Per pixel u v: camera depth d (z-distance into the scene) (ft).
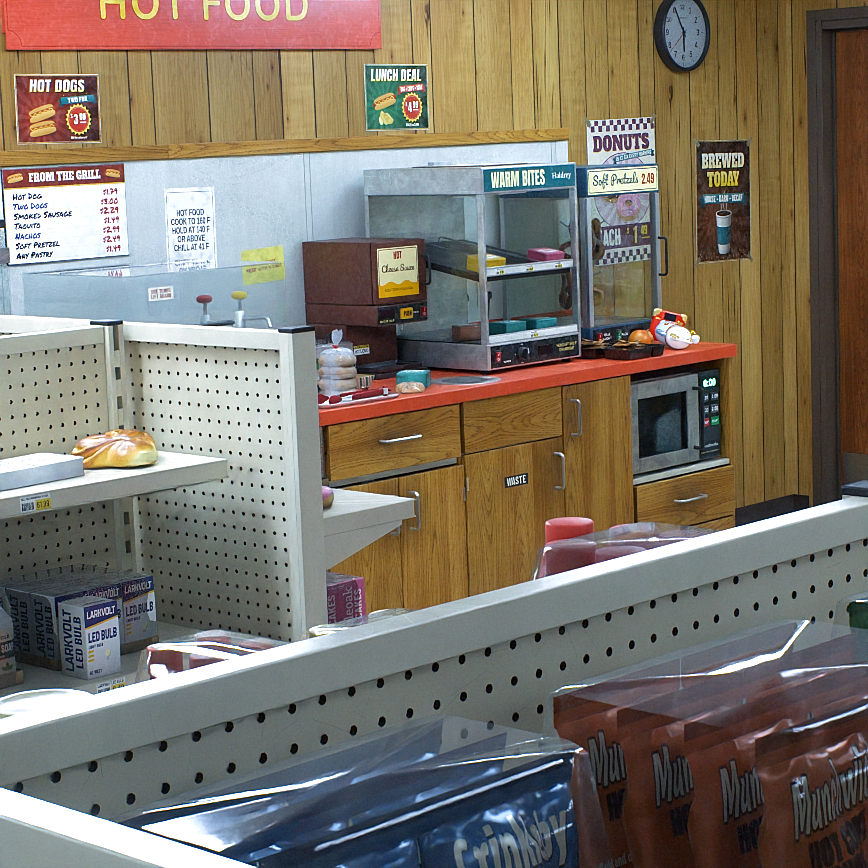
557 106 26.238
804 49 29.303
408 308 22.936
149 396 12.526
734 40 28.657
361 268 22.730
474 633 4.798
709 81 28.335
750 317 29.337
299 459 11.565
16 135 20.719
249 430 11.956
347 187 23.820
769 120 29.335
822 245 29.450
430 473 21.544
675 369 25.124
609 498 23.569
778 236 29.667
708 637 5.427
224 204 22.586
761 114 29.197
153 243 21.957
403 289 22.906
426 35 24.561
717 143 28.539
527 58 25.795
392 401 21.048
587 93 26.616
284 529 11.858
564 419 22.943
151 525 12.665
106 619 11.199
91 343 12.333
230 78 22.557
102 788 4.095
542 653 4.977
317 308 23.272
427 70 24.612
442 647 4.727
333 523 11.862
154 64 21.838
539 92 25.989
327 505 12.091
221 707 4.285
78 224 21.246
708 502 24.848
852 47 29.062
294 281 23.358
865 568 5.917
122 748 4.115
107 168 21.449
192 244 22.312
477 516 22.079
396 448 21.179
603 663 5.138
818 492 30.000
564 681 5.040
